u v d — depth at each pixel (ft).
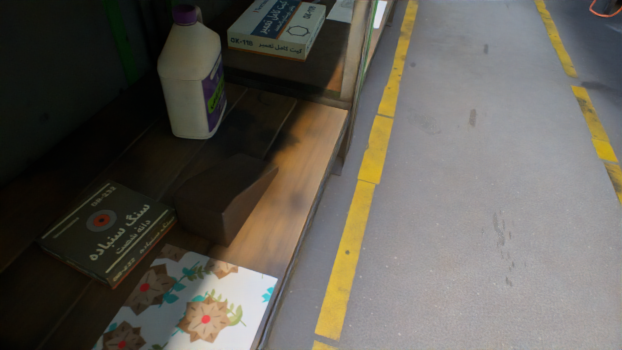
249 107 3.244
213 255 2.166
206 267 2.103
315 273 2.940
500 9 7.554
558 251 3.276
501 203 3.643
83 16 2.763
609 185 3.953
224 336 1.840
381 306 2.784
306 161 2.803
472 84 5.277
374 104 4.723
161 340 1.804
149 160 2.685
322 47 4.169
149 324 1.854
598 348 2.679
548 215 3.576
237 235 2.279
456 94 5.049
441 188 3.730
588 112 4.969
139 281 2.017
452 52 5.967
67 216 2.147
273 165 2.632
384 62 5.551
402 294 2.867
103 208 2.207
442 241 3.259
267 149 2.883
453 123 4.555
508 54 6.070
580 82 5.565
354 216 3.383
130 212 2.201
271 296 2.013
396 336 2.631
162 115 3.074
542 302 2.908
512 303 2.883
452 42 6.240
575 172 4.064
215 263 2.125
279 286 2.059
